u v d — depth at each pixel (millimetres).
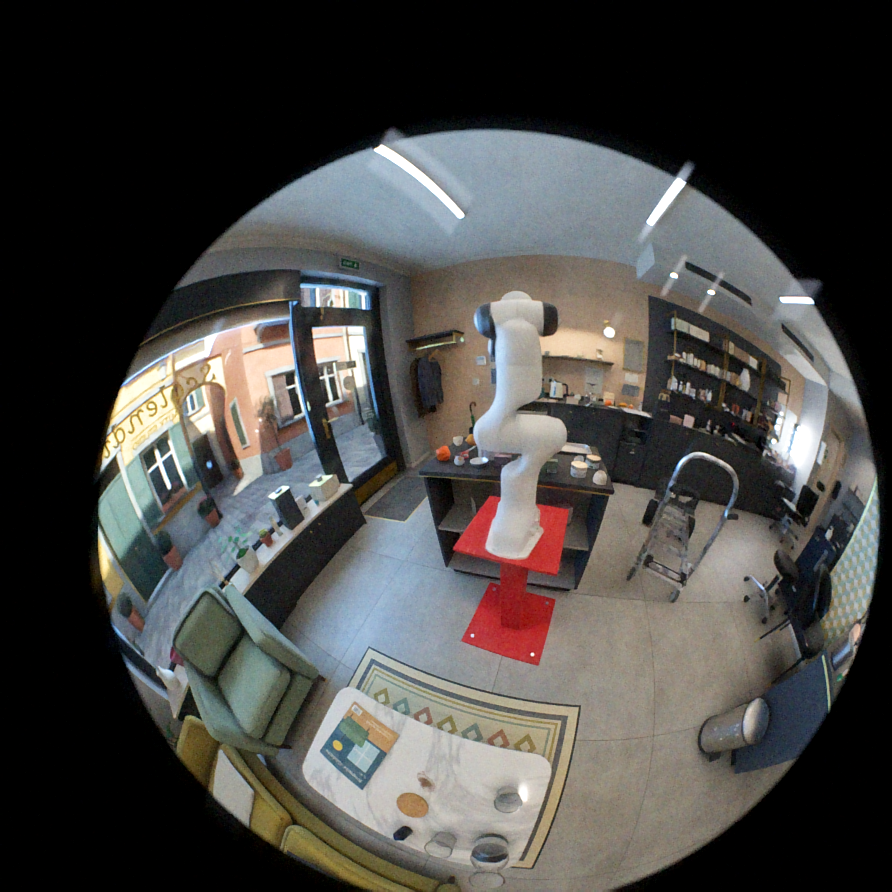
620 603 1240
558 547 696
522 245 1174
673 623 1039
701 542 1559
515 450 574
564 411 2119
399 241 877
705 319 1030
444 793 302
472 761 401
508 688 915
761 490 1558
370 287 1365
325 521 1547
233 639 519
